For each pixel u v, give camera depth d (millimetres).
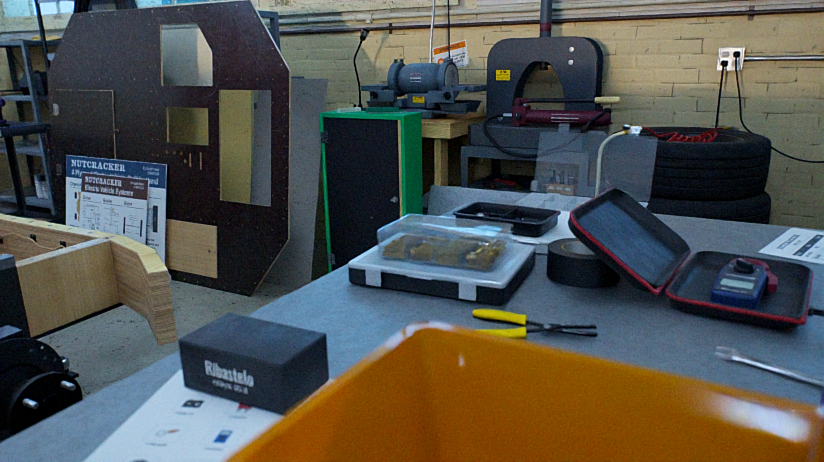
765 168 2394
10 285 1455
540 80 3319
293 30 3999
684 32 2936
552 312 869
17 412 1098
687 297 904
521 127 2979
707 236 1216
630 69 3091
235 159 3617
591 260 944
